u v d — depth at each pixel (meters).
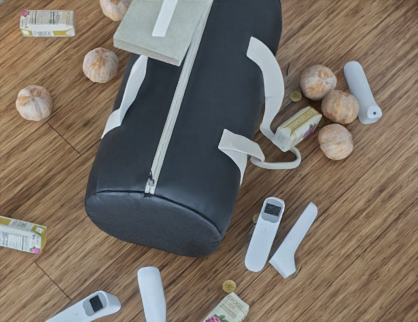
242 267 1.630
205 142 1.483
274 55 1.666
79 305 1.563
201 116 1.493
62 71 1.798
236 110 1.536
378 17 1.853
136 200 1.449
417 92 1.781
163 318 1.565
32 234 1.602
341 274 1.625
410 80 1.792
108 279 1.620
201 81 1.511
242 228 1.661
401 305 1.602
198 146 1.474
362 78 1.767
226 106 1.521
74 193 1.689
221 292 1.610
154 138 1.465
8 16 1.851
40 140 1.735
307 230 1.640
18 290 1.611
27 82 1.788
